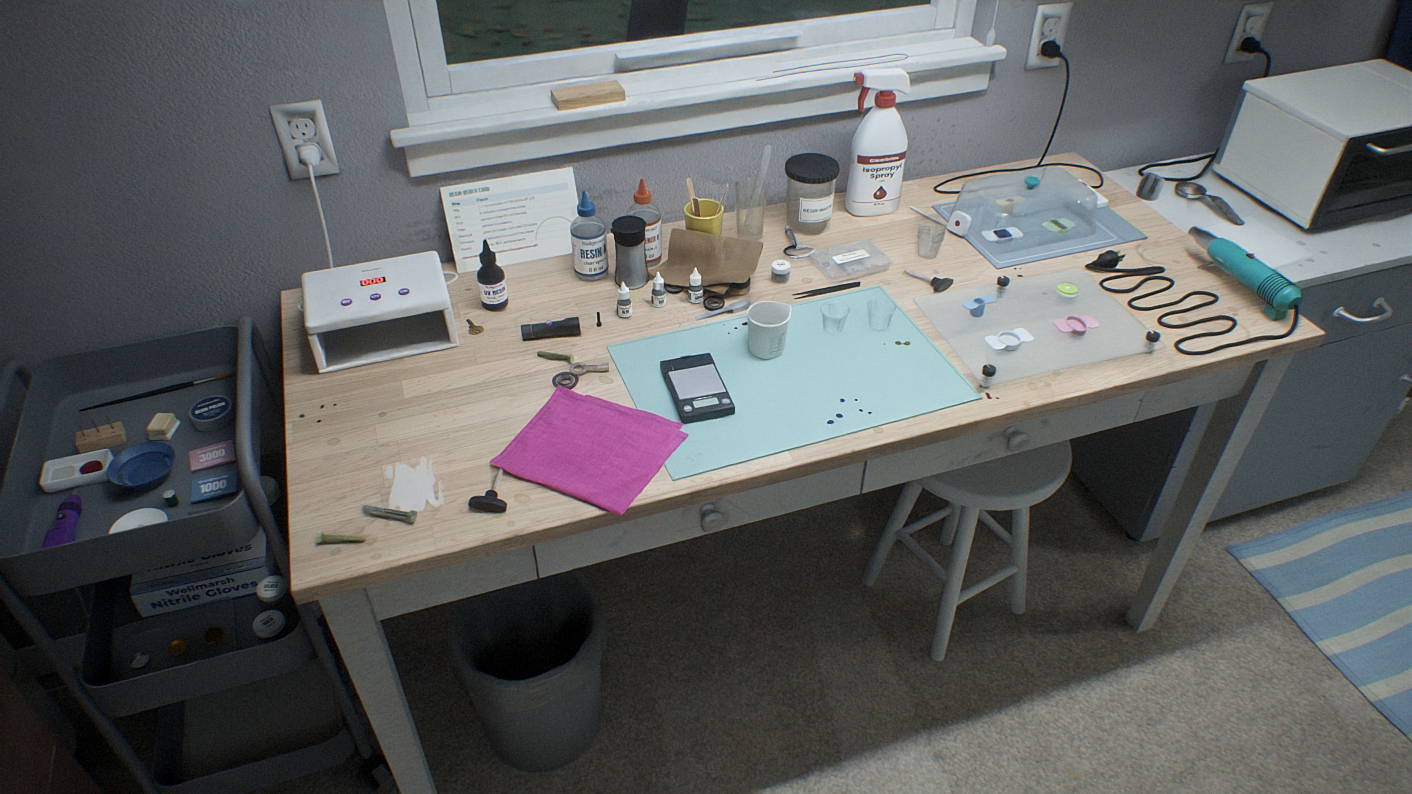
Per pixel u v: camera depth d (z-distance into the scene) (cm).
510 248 162.4
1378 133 170.2
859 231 171.3
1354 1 196.2
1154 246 167.7
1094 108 191.0
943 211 175.8
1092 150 197.6
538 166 159.8
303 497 122.5
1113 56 184.7
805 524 221.0
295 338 147.6
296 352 145.0
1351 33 201.3
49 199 138.3
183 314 155.4
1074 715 184.4
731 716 184.2
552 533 119.8
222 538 128.0
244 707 174.0
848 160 179.4
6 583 124.3
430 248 162.5
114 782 174.1
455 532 118.1
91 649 144.0
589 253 155.4
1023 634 198.4
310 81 140.0
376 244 158.9
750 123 166.4
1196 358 144.1
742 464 127.1
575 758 177.2
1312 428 204.1
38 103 130.4
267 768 160.2
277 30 134.5
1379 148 168.3
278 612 150.9
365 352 143.6
